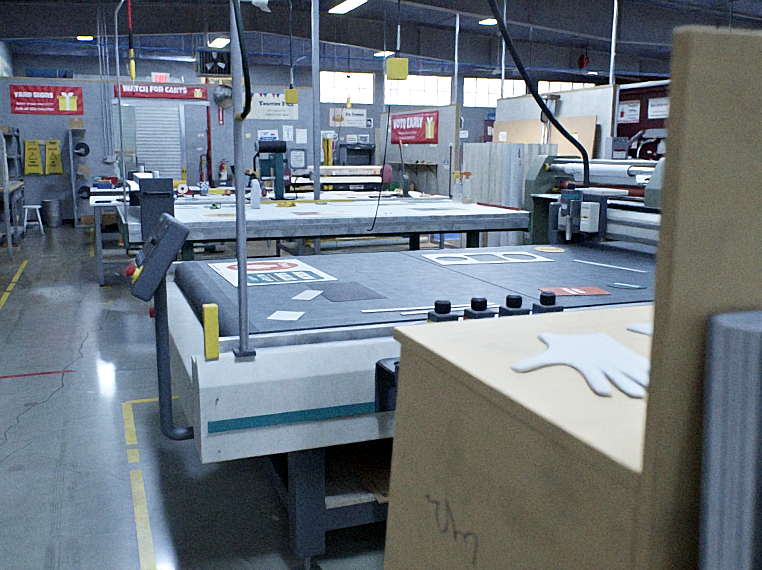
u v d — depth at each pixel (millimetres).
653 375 572
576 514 679
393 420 2368
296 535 2408
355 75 21142
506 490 797
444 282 3252
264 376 2186
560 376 846
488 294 2988
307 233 5389
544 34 17222
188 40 19295
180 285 3717
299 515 2399
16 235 10387
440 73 21925
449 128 13007
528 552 762
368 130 21438
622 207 4358
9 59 17526
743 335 521
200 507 2960
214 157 14574
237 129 2056
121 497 3041
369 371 2299
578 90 9513
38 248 10498
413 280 3297
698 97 529
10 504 2976
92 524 2822
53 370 4765
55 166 13529
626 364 874
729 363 535
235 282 3198
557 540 711
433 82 22023
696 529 604
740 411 528
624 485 613
